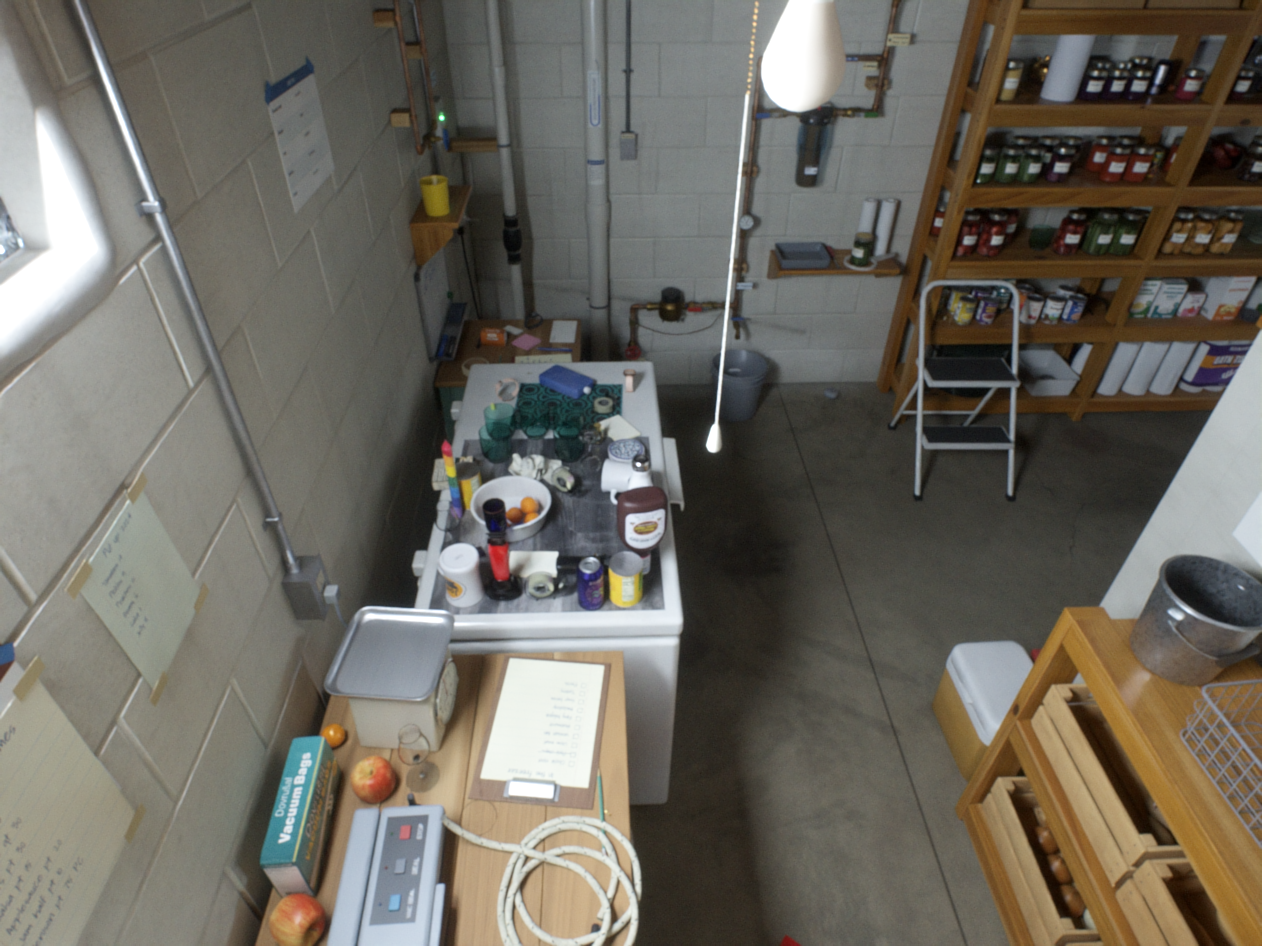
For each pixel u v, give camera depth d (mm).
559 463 2148
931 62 3103
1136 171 3079
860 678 2622
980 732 2205
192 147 1110
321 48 1637
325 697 1594
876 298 3761
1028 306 3448
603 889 1277
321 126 1625
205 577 1125
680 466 3513
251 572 1271
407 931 1161
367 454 1910
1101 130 3291
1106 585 2952
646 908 2054
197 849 1086
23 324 775
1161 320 3518
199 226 1125
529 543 1907
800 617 2829
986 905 2059
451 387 2691
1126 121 2906
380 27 2088
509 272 3616
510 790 1396
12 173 833
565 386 2392
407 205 2354
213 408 1157
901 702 2549
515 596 1758
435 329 2661
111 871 894
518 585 1767
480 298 3695
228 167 1218
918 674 2635
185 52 1094
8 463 754
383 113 2108
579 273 3631
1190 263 3283
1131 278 3349
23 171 832
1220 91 2846
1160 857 1514
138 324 972
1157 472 3485
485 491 1978
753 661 2677
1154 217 3201
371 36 2005
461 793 1406
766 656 2693
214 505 1155
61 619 825
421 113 2560
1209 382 3726
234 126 1240
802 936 2001
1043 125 2906
